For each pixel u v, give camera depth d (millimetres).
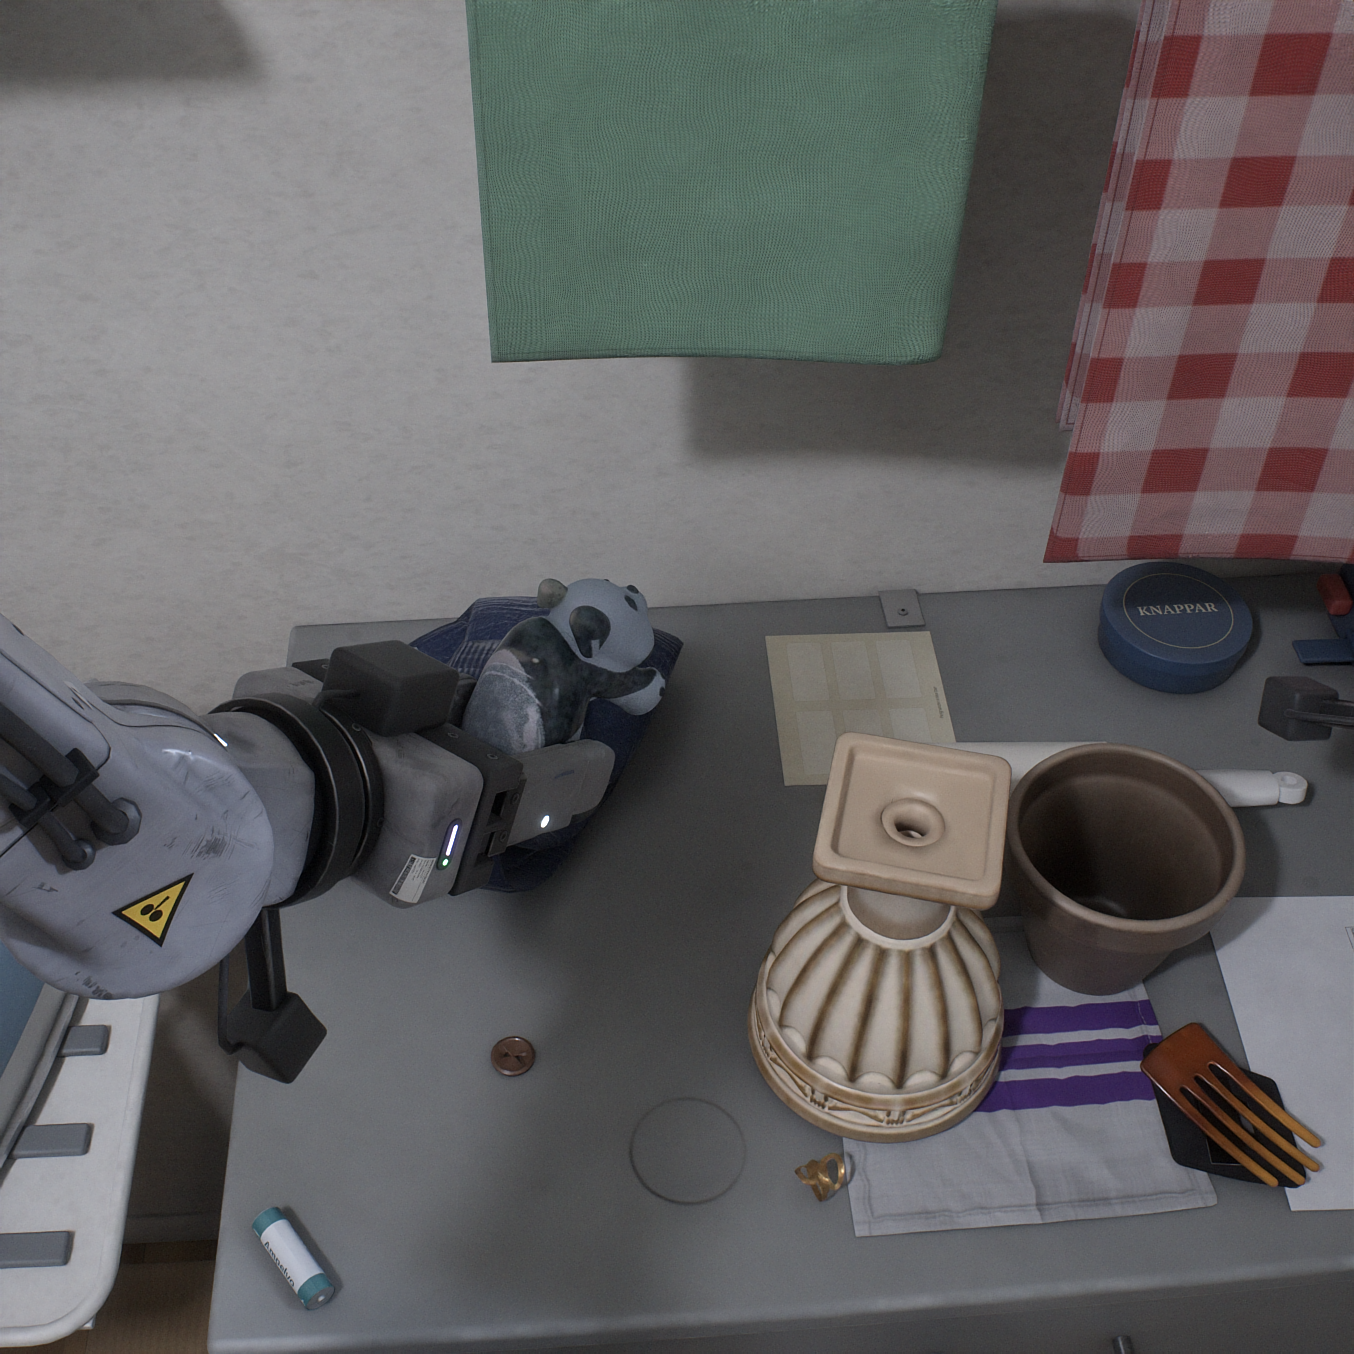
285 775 485
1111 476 759
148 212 811
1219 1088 757
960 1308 700
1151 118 630
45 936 430
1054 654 987
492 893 860
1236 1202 726
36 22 738
